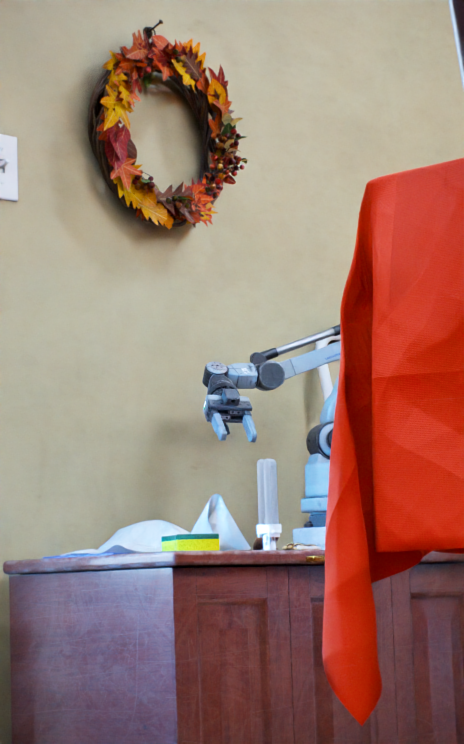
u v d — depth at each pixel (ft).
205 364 11.447
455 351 4.432
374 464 4.532
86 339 10.757
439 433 4.425
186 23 11.664
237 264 11.757
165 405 11.159
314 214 12.355
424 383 4.472
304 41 12.479
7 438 10.252
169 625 9.056
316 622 9.816
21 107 10.595
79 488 10.592
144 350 11.084
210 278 11.564
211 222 11.314
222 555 9.228
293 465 11.928
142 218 10.991
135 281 11.093
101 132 10.853
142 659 9.174
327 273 12.384
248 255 11.840
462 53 3.683
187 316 11.379
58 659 9.618
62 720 9.563
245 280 11.794
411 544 4.418
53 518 10.427
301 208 12.266
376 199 4.690
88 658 9.455
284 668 9.566
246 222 11.861
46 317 10.555
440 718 10.450
